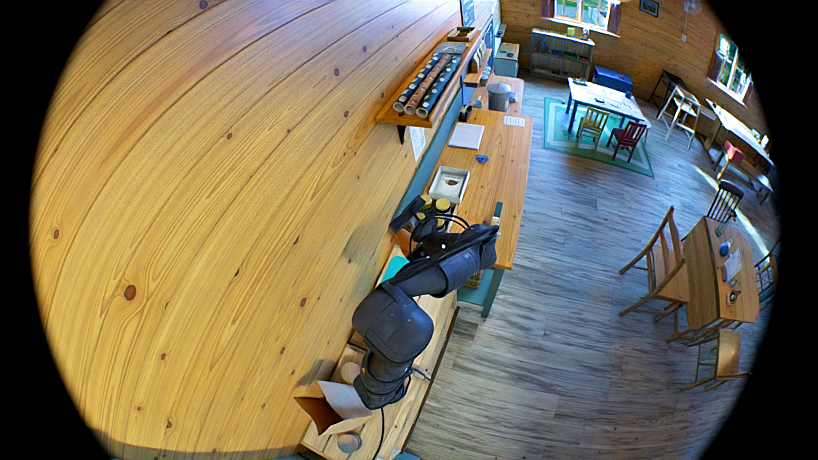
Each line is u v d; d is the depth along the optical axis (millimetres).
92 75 135
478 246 559
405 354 343
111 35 133
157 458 242
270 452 641
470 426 1467
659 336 1437
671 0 1490
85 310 181
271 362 638
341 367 985
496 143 1615
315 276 775
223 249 461
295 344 733
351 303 1025
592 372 1477
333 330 933
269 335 622
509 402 1512
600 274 1880
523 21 3290
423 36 1061
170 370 342
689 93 2085
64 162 133
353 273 992
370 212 1014
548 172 2574
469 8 1604
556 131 2916
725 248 922
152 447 243
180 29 245
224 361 482
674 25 1805
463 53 1114
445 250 373
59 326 120
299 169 621
